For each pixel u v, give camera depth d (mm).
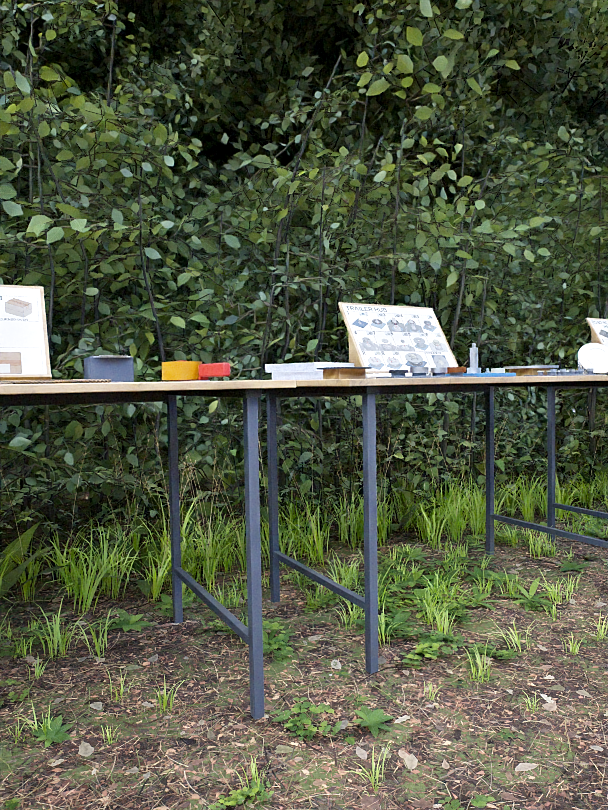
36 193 3053
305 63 5152
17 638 1647
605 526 2944
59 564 2212
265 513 2378
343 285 2496
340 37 6514
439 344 2269
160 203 5564
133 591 2143
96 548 2348
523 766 1123
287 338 2764
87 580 1939
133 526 2295
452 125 4772
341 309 2145
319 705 1272
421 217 2837
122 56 6111
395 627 1718
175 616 1852
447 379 1562
